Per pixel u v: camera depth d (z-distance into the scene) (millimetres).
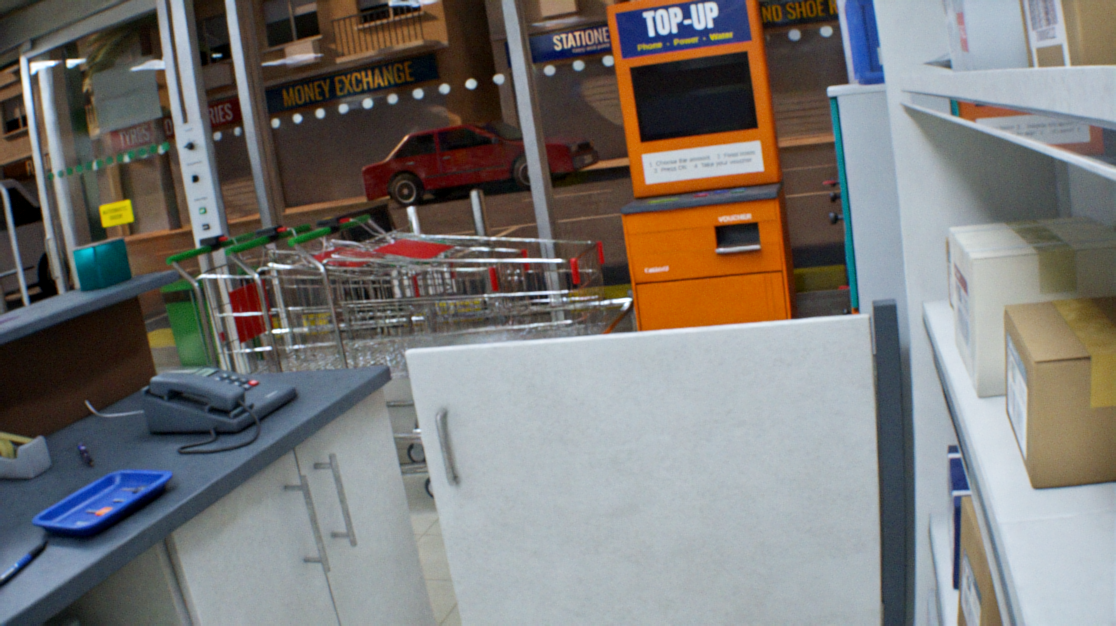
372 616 1631
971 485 851
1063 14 410
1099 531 637
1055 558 619
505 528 1779
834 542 1591
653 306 3031
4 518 1163
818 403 1541
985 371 967
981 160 1356
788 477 1588
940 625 1235
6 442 1366
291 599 1402
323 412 1517
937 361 1218
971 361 1010
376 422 1722
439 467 1789
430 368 1741
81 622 1257
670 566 1696
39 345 1590
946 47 1330
